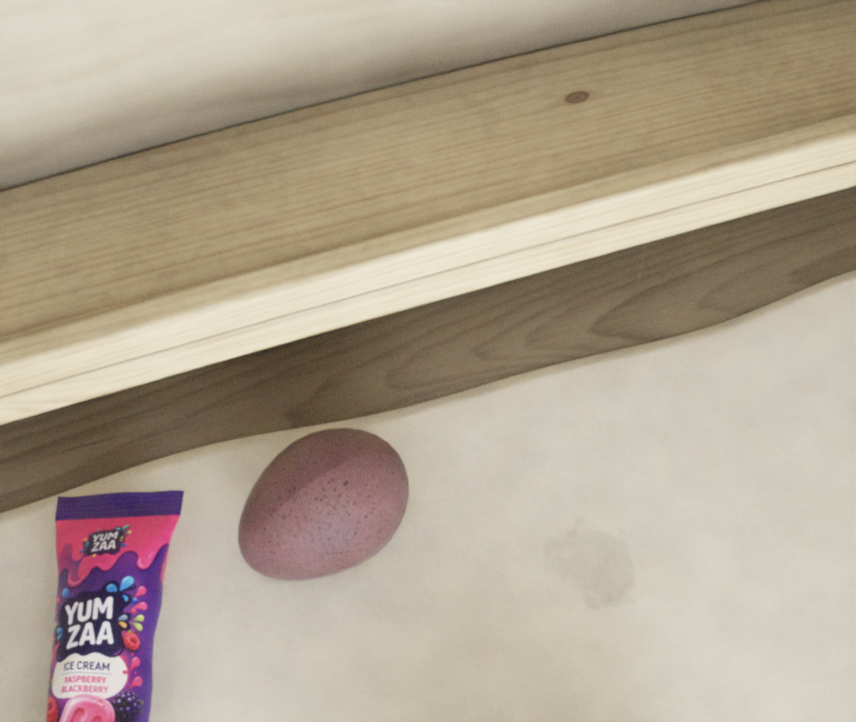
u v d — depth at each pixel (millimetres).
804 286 731
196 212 556
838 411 692
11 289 538
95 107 545
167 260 545
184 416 692
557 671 626
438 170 567
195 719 614
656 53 600
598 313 722
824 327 717
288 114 581
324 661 629
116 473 675
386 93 587
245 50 547
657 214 557
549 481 674
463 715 616
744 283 731
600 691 621
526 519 664
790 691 620
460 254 535
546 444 683
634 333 716
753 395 697
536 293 728
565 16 589
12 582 646
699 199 556
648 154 571
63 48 514
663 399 696
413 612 641
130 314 511
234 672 626
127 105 550
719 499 669
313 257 523
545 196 538
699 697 619
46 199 560
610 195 538
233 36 538
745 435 686
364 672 626
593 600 643
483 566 652
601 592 645
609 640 633
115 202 559
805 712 615
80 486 671
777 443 684
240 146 573
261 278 519
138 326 509
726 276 733
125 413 692
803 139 553
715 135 577
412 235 528
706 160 547
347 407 694
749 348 710
